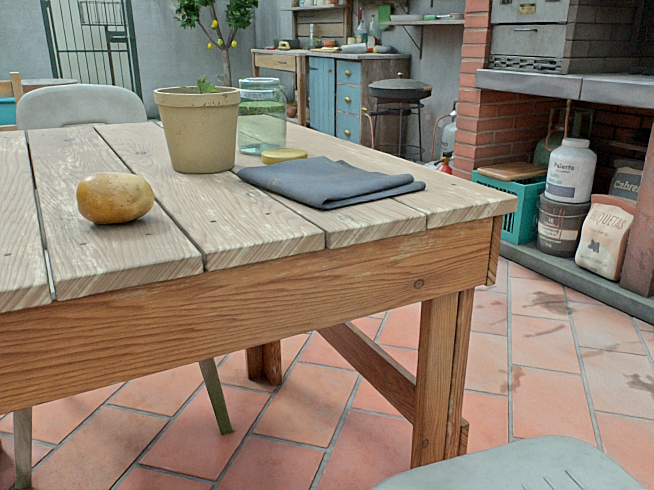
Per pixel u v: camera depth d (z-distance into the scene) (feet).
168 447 4.697
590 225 7.424
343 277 2.216
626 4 7.463
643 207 6.694
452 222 2.371
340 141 3.791
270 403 5.271
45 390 1.764
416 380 3.167
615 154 9.431
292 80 21.078
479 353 6.128
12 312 1.642
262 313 2.079
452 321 2.721
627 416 5.151
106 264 1.751
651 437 4.867
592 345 6.308
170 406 5.214
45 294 1.633
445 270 2.491
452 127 12.109
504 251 8.722
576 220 7.854
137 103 5.266
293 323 2.165
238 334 2.056
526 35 7.891
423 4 13.758
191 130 2.754
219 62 23.153
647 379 5.692
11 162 3.100
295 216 2.225
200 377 5.656
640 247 6.816
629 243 6.937
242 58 23.575
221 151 2.861
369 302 2.326
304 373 5.738
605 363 5.964
